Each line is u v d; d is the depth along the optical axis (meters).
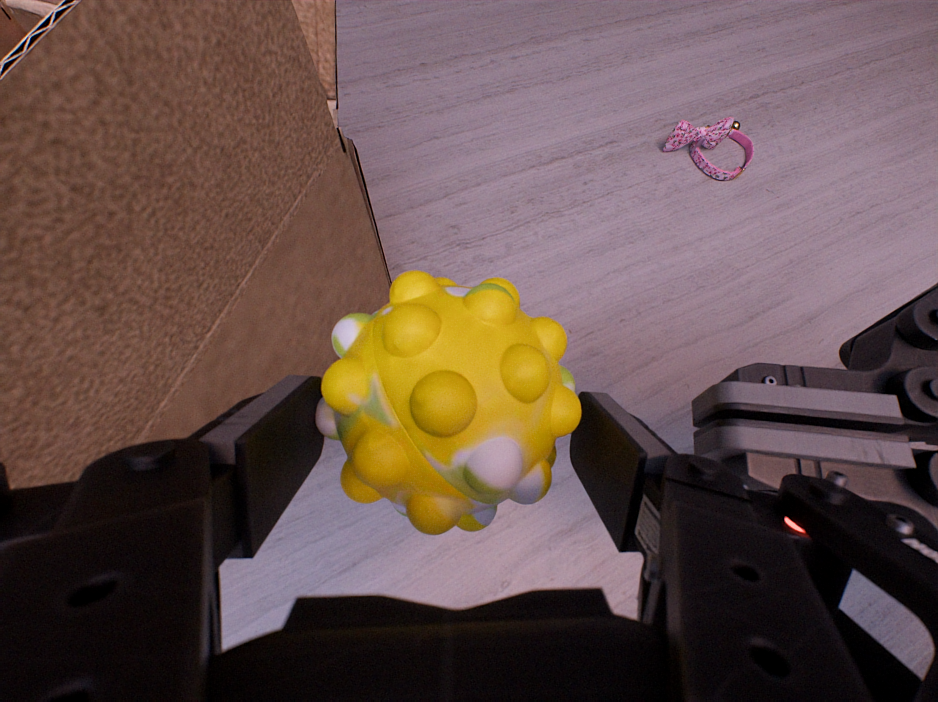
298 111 0.134
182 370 0.126
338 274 0.207
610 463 0.083
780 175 0.426
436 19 0.414
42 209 0.076
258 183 0.128
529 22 0.435
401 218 0.339
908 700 0.051
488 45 0.415
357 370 0.078
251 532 0.064
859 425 0.086
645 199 0.387
